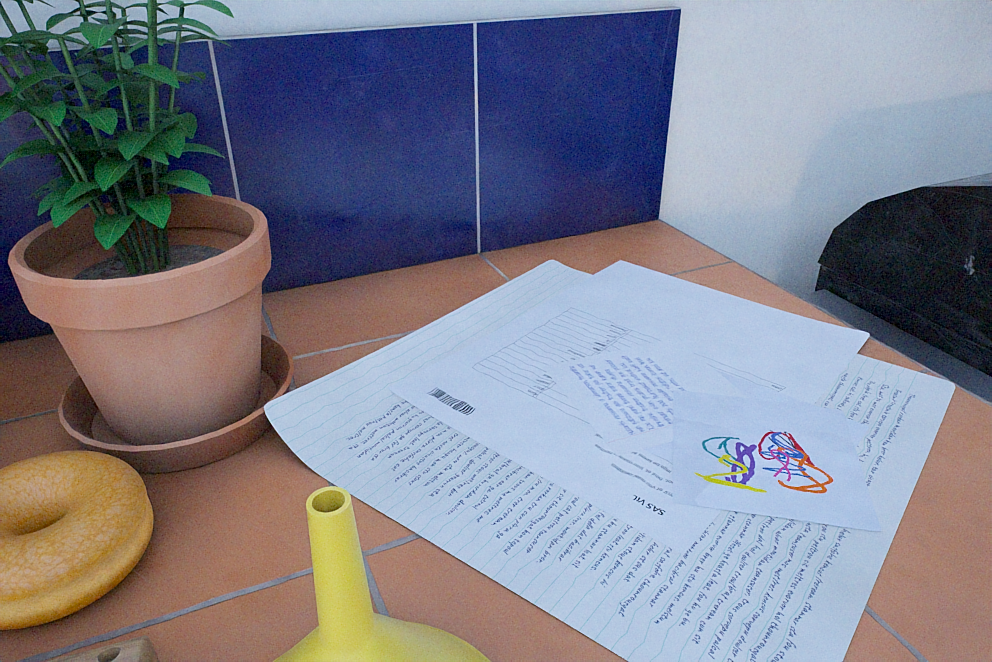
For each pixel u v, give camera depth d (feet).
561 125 2.176
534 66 2.059
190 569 1.186
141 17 1.655
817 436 1.463
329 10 1.809
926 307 2.210
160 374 1.307
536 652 1.050
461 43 1.946
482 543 1.227
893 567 1.181
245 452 1.441
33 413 1.557
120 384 1.312
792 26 2.403
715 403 1.555
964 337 2.120
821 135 2.669
